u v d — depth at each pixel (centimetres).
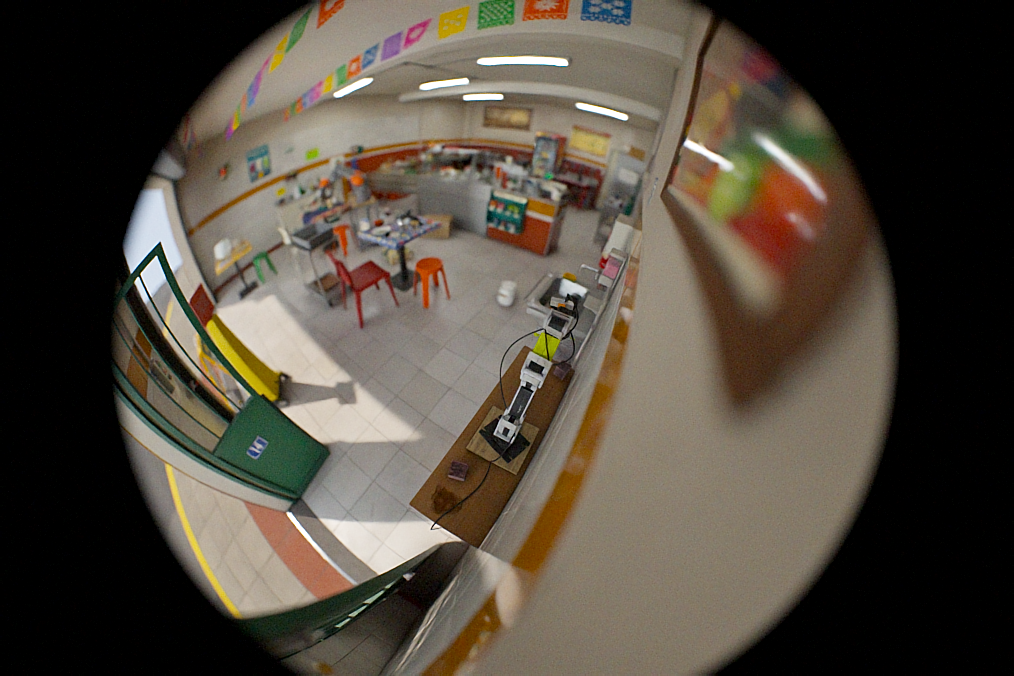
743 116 6.6
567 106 429.4
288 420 100.9
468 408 190.0
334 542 99.8
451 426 177.8
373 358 208.1
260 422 79.8
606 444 23.5
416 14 45.9
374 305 254.9
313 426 153.5
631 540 9.5
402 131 447.9
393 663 17.4
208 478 41.6
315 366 190.5
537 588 13.5
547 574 14.4
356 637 26.4
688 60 29.2
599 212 639.9
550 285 166.8
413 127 465.6
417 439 166.5
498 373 216.3
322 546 94.3
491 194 334.3
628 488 14.0
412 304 262.6
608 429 25.0
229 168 139.7
